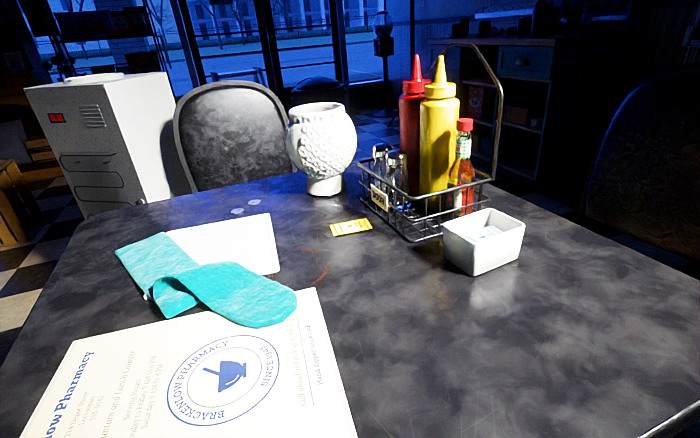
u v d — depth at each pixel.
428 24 4.011
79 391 0.360
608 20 2.272
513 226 0.494
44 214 2.725
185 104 1.144
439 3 3.759
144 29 3.733
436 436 0.297
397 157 0.593
